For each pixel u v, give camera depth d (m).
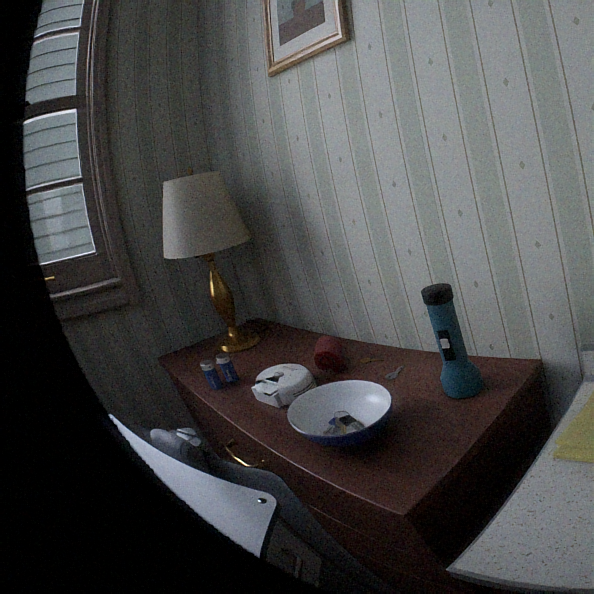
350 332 0.934
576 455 0.449
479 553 0.292
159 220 0.914
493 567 0.264
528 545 0.302
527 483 0.425
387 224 0.842
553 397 0.735
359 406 0.569
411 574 0.417
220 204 0.858
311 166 0.918
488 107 0.729
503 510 0.374
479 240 0.761
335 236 0.909
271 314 1.080
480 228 0.758
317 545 0.343
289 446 0.470
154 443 0.255
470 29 0.729
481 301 0.773
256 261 1.072
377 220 0.851
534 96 0.696
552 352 0.727
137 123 0.885
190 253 0.759
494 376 0.683
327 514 0.459
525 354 0.749
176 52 1.033
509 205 0.731
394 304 0.861
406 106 0.795
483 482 0.504
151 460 0.194
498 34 0.710
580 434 0.486
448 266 0.793
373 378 0.715
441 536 0.385
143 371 0.681
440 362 0.762
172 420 0.691
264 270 1.059
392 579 0.473
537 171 0.706
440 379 0.641
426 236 0.806
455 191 0.770
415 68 0.780
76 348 0.398
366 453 0.473
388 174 0.827
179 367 0.690
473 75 0.735
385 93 0.812
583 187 0.678
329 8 0.845
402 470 0.435
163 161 0.962
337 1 0.823
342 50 0.849
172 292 0.895
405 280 0.840
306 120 0.912
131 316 0.723
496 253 0.750
